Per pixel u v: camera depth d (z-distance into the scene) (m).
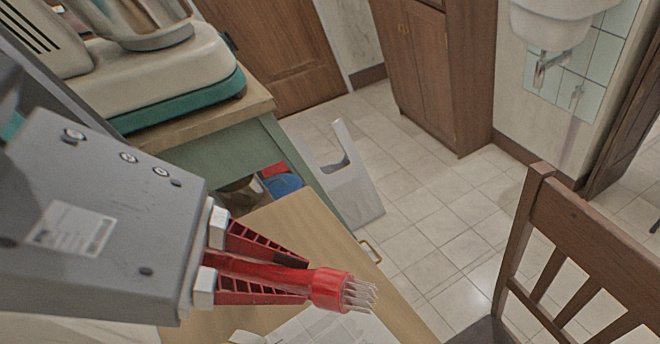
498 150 1.807
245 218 0.513
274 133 0.677
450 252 1.424
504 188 1.640
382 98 2.119
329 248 0.478
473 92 1.473
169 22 0.486
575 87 1.148
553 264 0.433
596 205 1.566
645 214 1.530
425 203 1.590
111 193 0.158
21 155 0.136
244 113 0.604
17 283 0.126
